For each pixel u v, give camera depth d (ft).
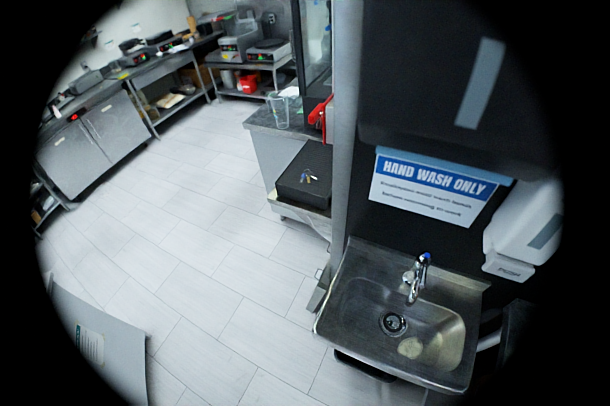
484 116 0.771
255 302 4.843
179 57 9.214
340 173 1.800
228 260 5.578
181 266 5.574
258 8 9.568
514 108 0.696
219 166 8.107
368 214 1.999
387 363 1.679
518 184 1.132
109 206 7.313
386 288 2.111
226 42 8.862
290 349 4.171
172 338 4.434
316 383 3.749
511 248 1.159
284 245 5.711
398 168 1.529
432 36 0.683
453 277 1.991
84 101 6.541
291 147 3.984
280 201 2.736
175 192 7.424
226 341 4.350
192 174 7.961
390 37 0.746
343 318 2.317
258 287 5.057
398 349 2.060
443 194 1.498
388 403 3.403
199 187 7.467
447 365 1.711
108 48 8.343
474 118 0.793
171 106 10.220
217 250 5.798
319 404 3.522
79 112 6.561
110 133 7.729
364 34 0.786
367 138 1.160
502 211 1.252
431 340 2.068
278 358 4.081
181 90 10.856
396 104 0.906
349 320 2.297
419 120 0.906
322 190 2.466
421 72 0.779
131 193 7.635
